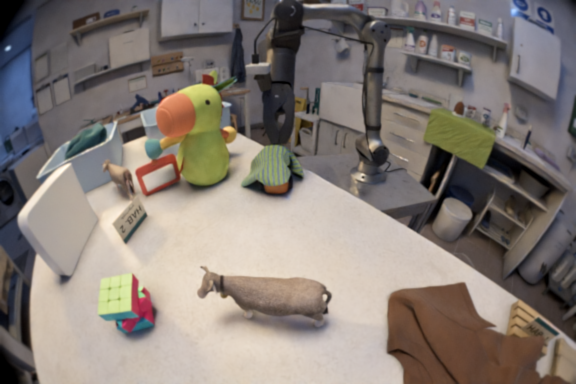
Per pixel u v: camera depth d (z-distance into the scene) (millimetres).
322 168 705
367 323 222
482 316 200
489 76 1012
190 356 170
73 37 741
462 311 208
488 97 1103
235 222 362
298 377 166
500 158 1210
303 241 336
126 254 272
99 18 847
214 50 2110
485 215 1346
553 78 444
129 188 387
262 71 289
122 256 266
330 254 315
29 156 625
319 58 2197
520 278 964
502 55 825
